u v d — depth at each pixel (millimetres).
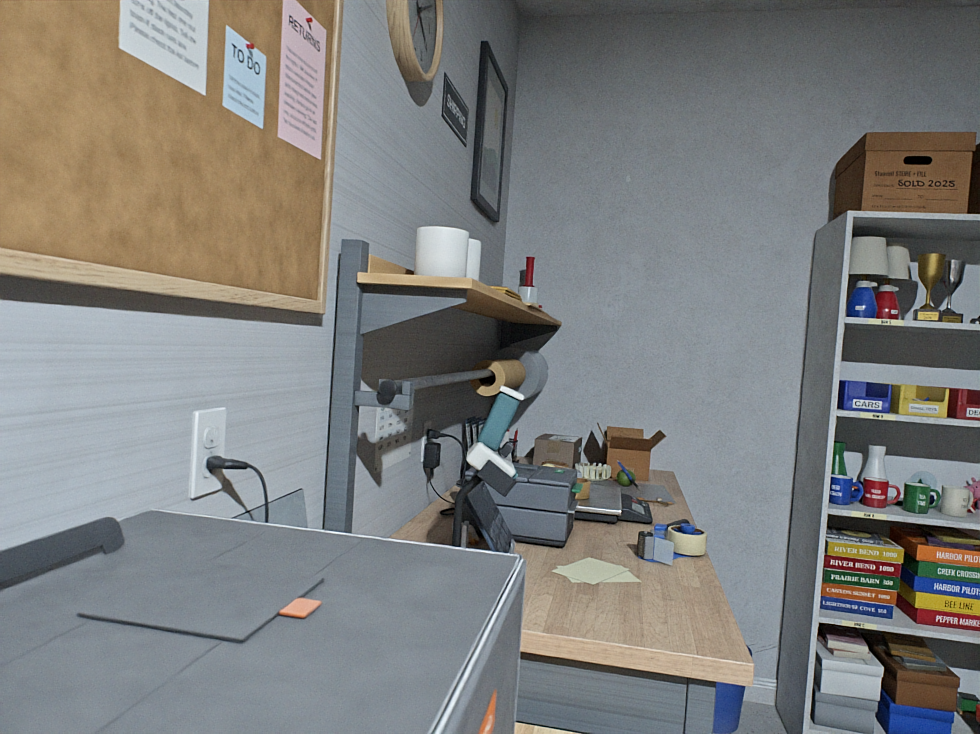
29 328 644
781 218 2811
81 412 714
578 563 1570
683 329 2895
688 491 2907
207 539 686
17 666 416
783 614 2845
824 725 2473
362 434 1505
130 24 720
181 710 381
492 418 1256
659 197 2902
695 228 2877
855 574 2476
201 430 912
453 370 2273
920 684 2405
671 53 2879
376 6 1405
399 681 429
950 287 2539
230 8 892
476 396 2667
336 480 1279
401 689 420
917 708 2406
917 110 2706
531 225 3009
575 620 1242
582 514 1952
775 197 2814
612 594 1388
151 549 645
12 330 626
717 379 2874
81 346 707
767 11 2803
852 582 2478
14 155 599
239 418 1012
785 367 2821
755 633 2868
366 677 431
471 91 2234
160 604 511
